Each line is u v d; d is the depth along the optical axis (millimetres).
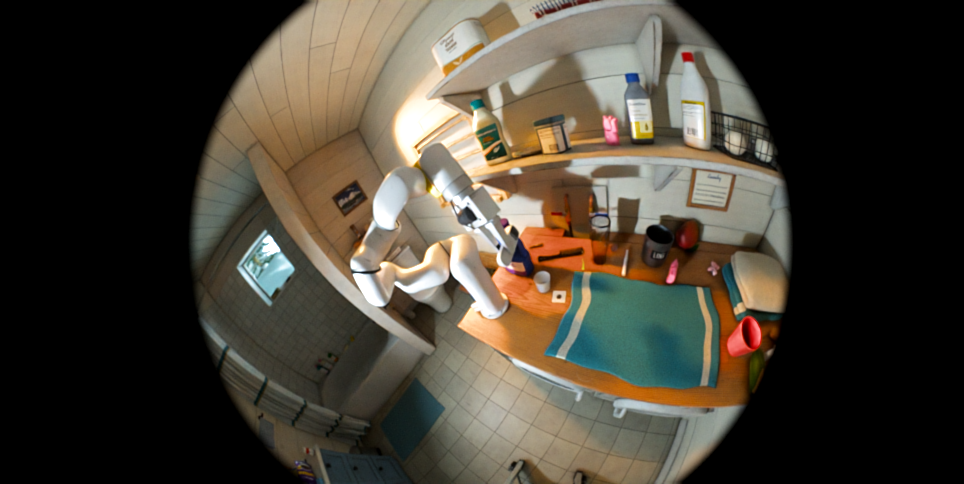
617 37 155
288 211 541
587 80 356
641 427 382
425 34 402
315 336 1069
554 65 371
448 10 278
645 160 250
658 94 236
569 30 167
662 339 286
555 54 312
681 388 150
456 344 1515
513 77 477
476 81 436
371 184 1580
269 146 368
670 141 265
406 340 1277
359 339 1464
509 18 272
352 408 783
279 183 503
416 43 453
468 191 354
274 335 648
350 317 1449
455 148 888
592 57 282
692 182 316
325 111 630
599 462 332
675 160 198
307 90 328
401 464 531
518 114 593
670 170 269
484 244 1453
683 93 129
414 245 2124
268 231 696
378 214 320
